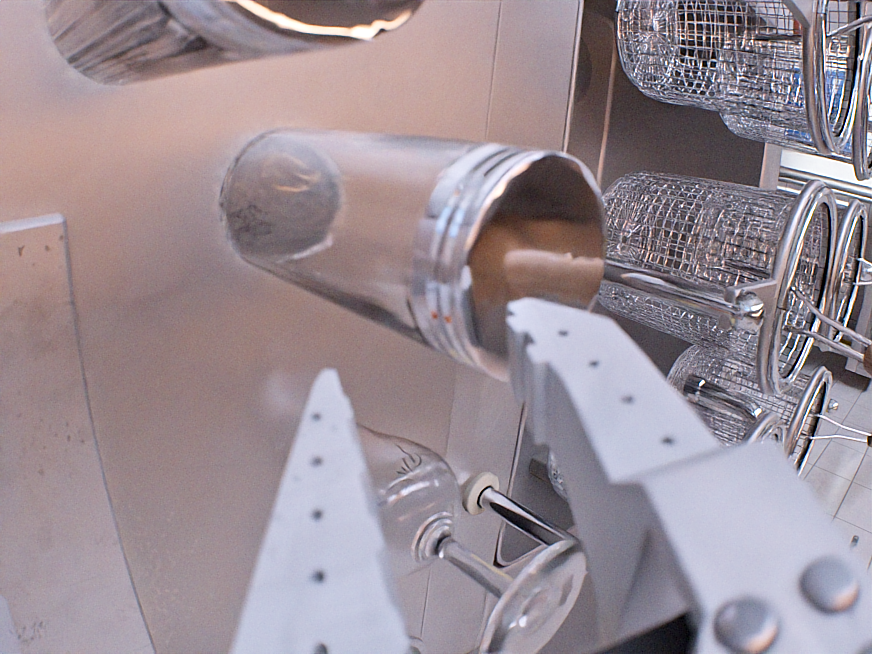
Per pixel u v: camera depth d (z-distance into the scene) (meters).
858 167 0.473
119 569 0.186
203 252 0.189
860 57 0.376
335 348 0.238
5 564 0.155
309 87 0.195
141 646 0.200
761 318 0.277
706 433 0.077
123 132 0.158
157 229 0.176
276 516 0.077
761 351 0.355
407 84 0.222
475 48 0.239
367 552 0.070
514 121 0.354
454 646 0.497
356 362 0.247
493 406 0.424
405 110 0.226
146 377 0.187
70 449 0.165
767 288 0.320
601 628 0.085
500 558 0.498
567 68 0.373
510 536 0.552
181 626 0.222
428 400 0.284
